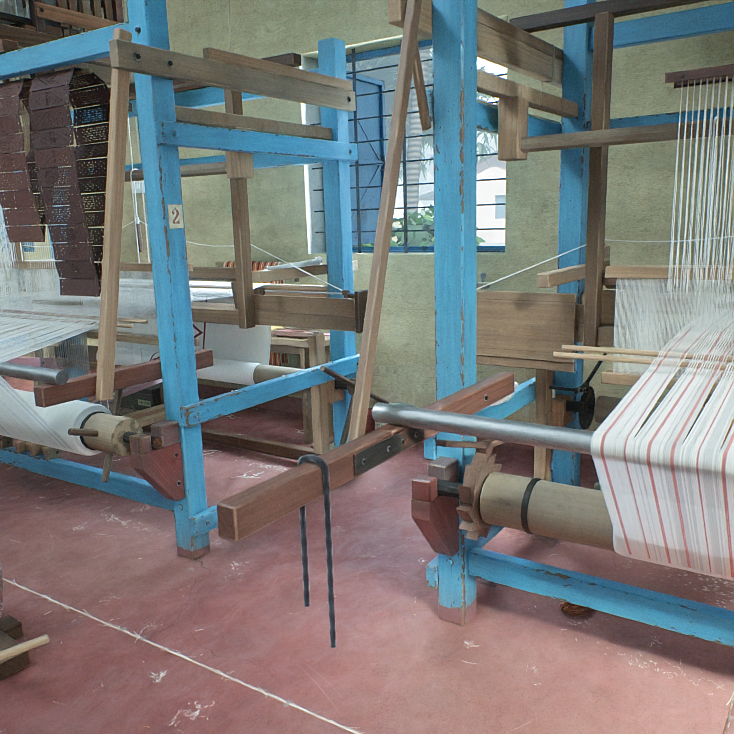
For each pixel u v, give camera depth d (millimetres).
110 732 1688
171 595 2296
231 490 3178
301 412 4397
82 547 2661
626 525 1580
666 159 3020
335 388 3174
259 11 4019
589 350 1853
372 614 2149
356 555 2527
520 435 1419
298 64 2668
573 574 1895
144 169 2299
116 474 2765
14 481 3381
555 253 3350
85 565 2519
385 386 4018
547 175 3304
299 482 1299
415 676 1854
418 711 1724
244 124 2576
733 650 1928
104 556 2582
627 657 1909
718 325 1890
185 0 4298
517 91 2098
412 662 1912
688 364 1667
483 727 1664
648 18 2387
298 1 3867
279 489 1253
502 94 2021
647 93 3014
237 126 2549
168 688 1839
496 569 1995
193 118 2381
